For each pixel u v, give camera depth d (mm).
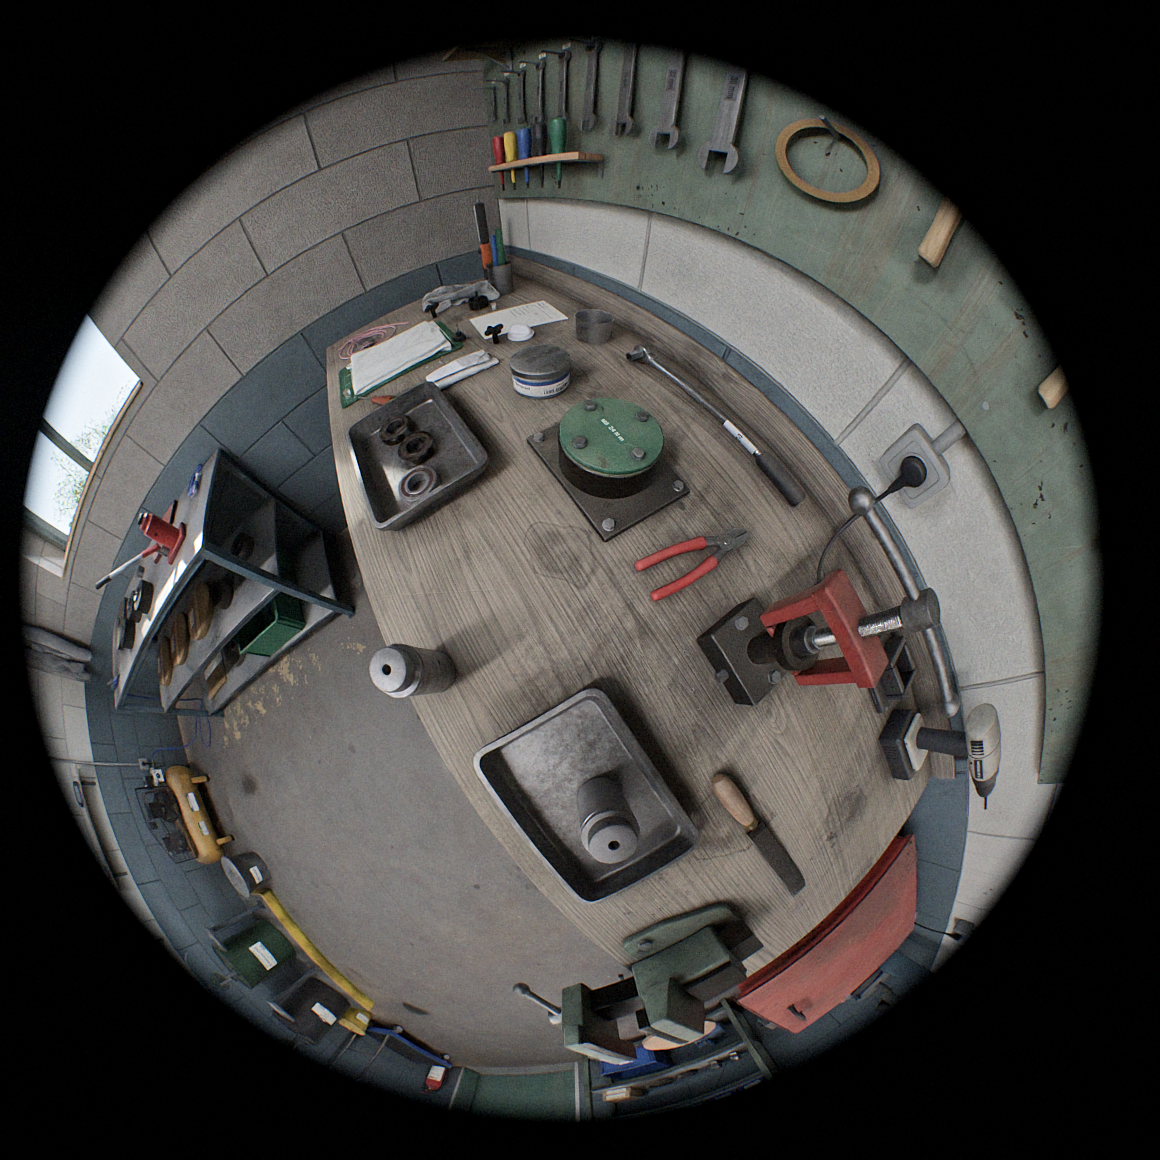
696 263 302
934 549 215
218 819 761
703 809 274
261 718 1071
